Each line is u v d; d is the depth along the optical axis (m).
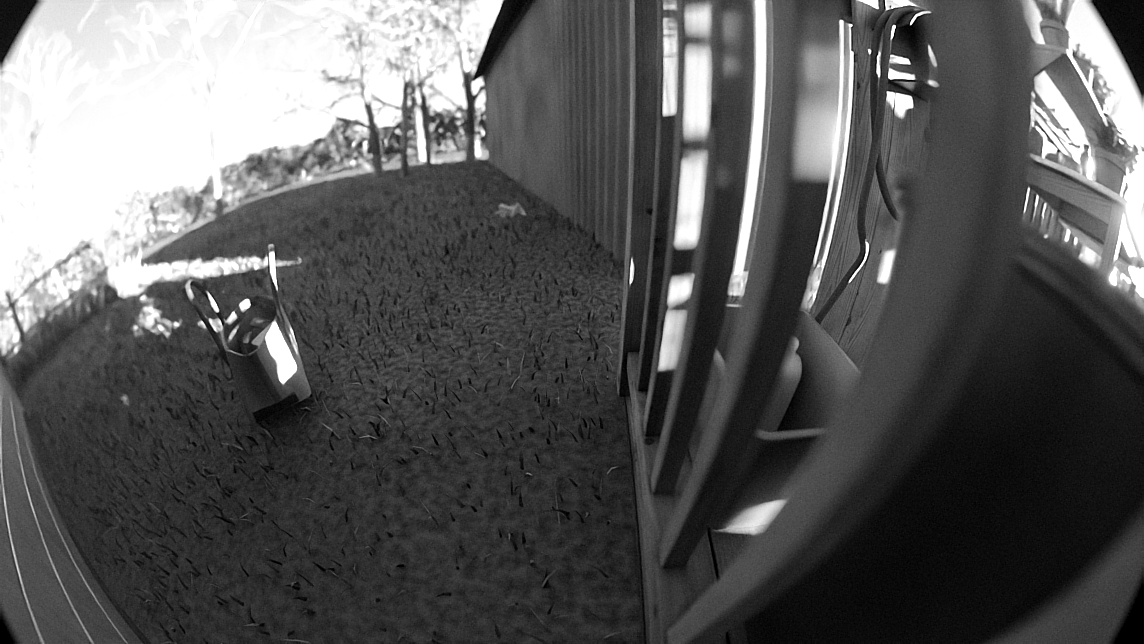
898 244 0.181
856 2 0.309
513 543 0.583
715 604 0.210
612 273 1.603
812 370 0.604
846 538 0.227
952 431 0.131
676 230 0.399
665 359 0.499
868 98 0.417
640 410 0.641
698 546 0.532
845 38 1.080
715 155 0.249
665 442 0.432
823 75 0.117
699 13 0.258
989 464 0.095
